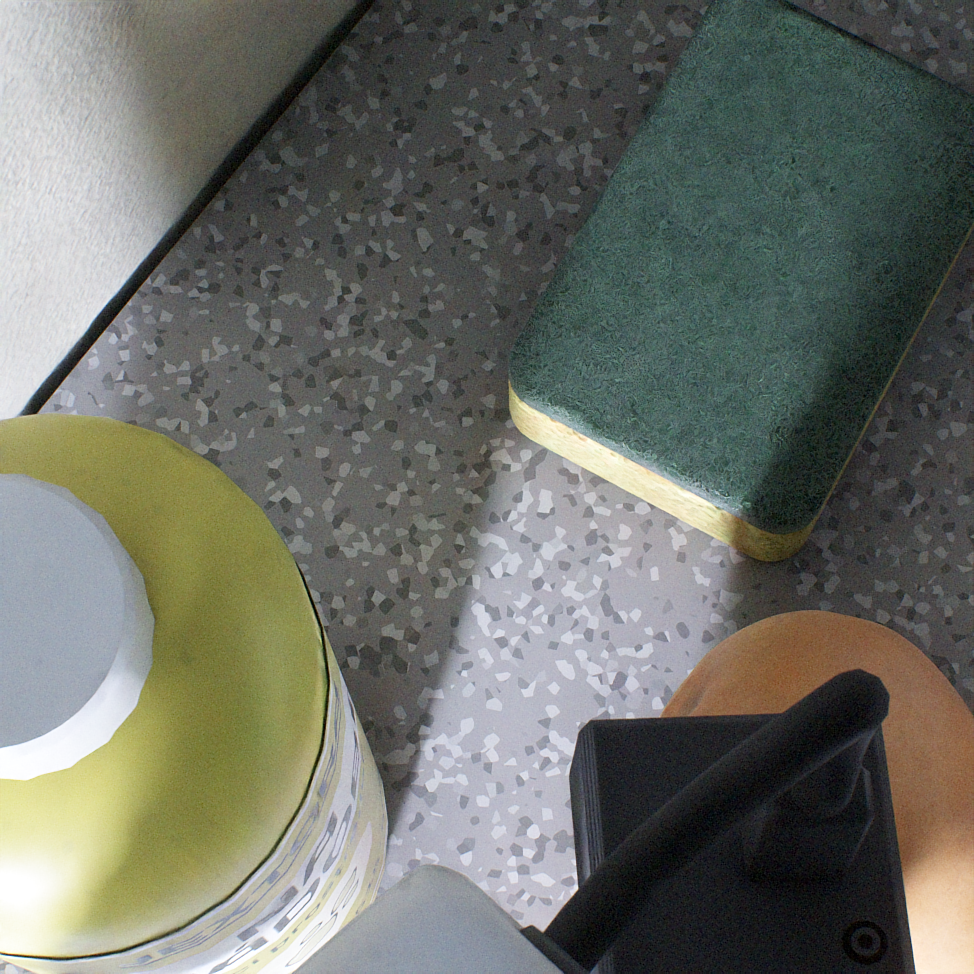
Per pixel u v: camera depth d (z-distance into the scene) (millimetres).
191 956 383
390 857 517
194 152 537
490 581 530
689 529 532
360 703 525
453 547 532
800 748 272
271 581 341
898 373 539
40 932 335
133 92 489
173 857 332
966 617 527
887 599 528
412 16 560
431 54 558
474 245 547
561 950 270
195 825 332
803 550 531
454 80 556
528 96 555
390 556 532
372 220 549
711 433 503
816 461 502
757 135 518
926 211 513
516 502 534
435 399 539
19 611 310
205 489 343
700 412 504
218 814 333
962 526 531
